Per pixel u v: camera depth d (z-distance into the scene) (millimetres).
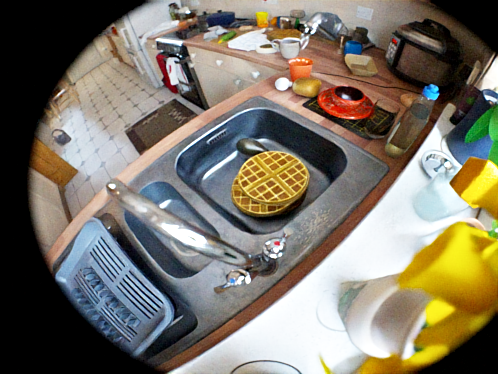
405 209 328
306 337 234
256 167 596
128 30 1228
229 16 1110
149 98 2095
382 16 725
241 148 697
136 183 518
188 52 1158
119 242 446
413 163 371
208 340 334
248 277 317
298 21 996
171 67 1241
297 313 254
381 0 630
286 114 628
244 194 597
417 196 339
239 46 858
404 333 82
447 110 458
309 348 224
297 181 573
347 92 603
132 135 1795
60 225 1056
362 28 779
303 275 416
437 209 326
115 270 393
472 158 225
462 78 520
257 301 387
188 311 375
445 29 461
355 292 197
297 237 454
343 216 474
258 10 1115
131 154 1685
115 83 2439
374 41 907
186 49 1125
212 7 1273
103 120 1975
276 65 800
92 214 471
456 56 499
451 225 62
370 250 298
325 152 636
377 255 293
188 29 1221
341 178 522
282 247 328
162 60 1273
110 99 2200
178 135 600
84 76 2944
